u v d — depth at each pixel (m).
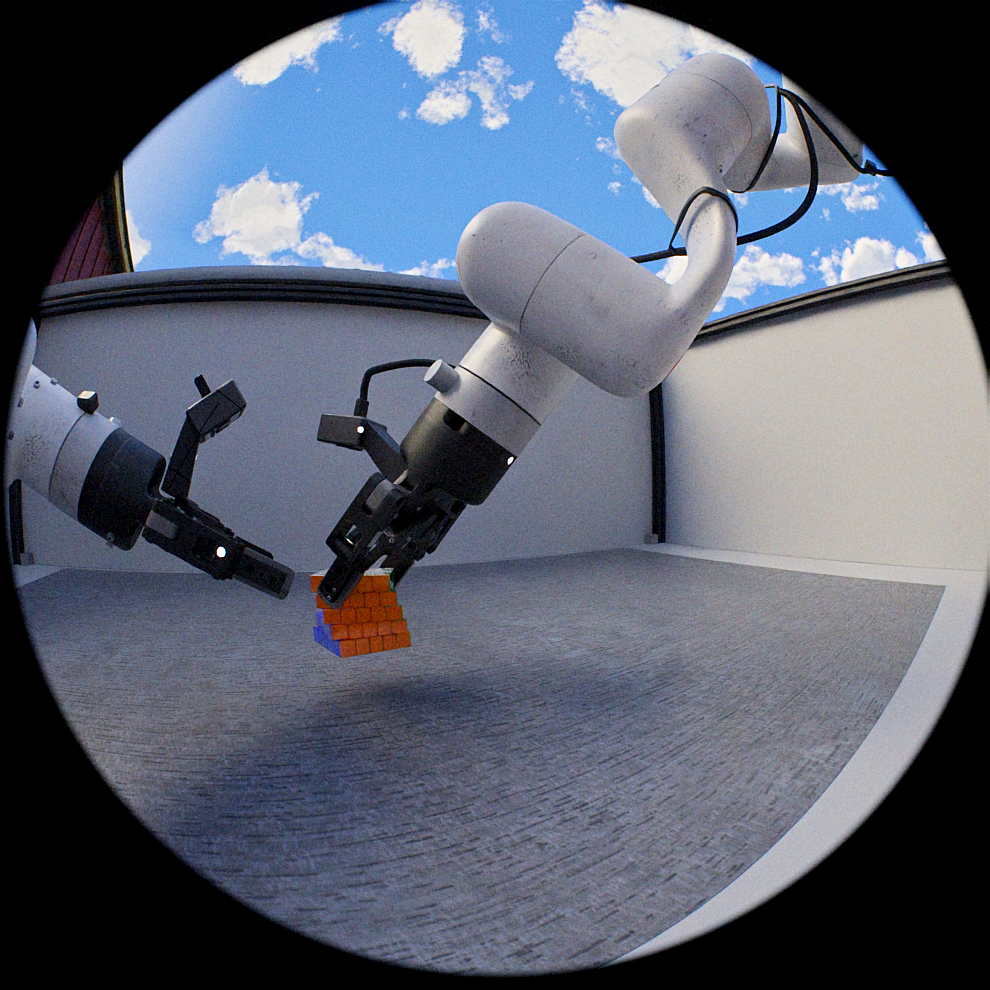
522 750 0.250
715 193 0.190
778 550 0.909
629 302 0.201
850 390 0.721
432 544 0.364
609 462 1.206
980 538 0.427
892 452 0.634
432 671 0.386
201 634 0.409
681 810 0.169
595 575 0.831
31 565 0.520
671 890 0.111
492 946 0.090
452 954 0.084
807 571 0.701
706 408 1.117
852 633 0.359
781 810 0.144
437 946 0.088
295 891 0.105
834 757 0.171
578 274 0.205
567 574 0.850
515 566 0.951
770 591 0.597
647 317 0.200
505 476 1.065
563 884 0.127
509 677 0.374
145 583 0.590
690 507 1.178
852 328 0.693
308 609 0.570
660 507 1.253
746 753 0.208
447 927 0.100
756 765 0.192
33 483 0.160
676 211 0.243
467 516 1.022
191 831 0.120
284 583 0.258
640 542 1.256
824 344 0.769
